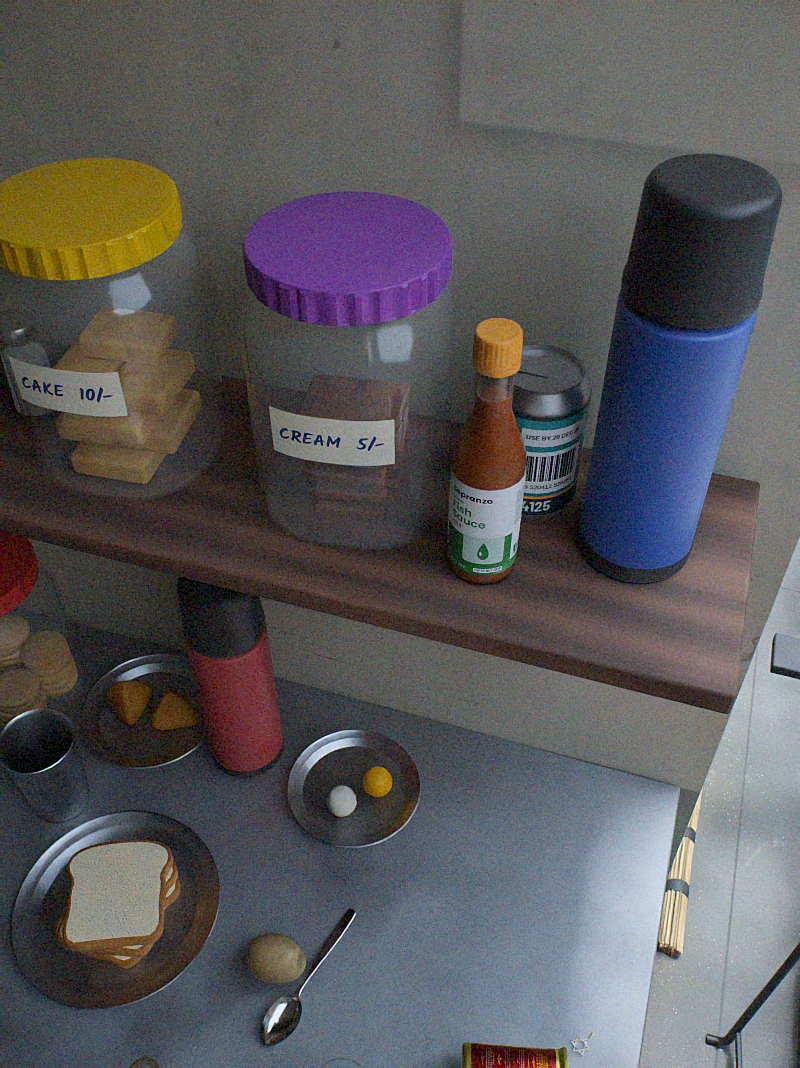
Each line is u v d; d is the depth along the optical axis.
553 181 0.642
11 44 0.701
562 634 0.639
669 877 1.832
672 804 1.011
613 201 0.638
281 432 0.626
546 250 0.676
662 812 1.005
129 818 0.990
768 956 1.759
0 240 0.600
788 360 0.674
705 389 0.557
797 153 0.584
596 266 0.672
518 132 0.628
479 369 0.561
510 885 0.951
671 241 0.506
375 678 1.076
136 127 0.714
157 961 0.898
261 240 0.595
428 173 0.666
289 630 1.067
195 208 0.744
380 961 0.901
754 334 0.669
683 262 0.509
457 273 0.710
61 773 0.946
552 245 0.672
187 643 0.906
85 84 0.703
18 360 0.653
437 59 0.614
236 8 0.632
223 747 1.000
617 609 0.654
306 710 1.096
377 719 1.087
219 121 0.689
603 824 0.996
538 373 0.649
